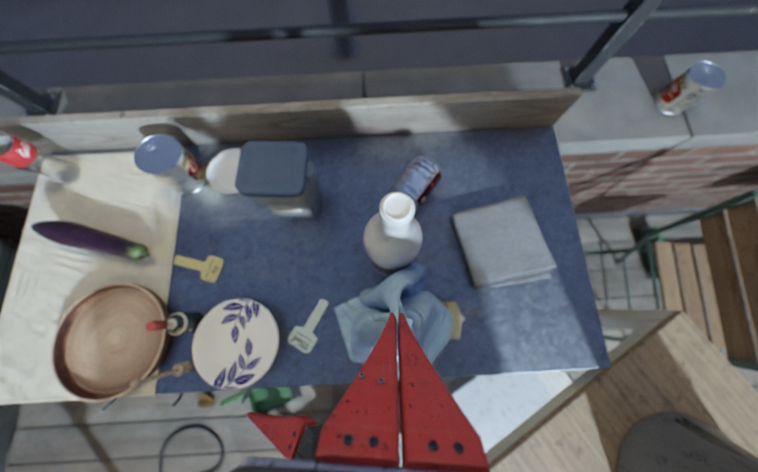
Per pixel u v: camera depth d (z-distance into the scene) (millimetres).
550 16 567
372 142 589
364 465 112
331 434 117
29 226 548
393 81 748
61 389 475
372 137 592
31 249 536
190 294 514
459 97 509
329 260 527
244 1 1860
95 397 457
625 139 698
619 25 590
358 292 512
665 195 1193
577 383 554
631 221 1455
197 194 563
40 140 548
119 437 1231
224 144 591
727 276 692
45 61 1752
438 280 516
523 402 1027
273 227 545
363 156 581
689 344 538
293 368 481
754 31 1757
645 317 607
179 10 1846
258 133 564
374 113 525
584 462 491
